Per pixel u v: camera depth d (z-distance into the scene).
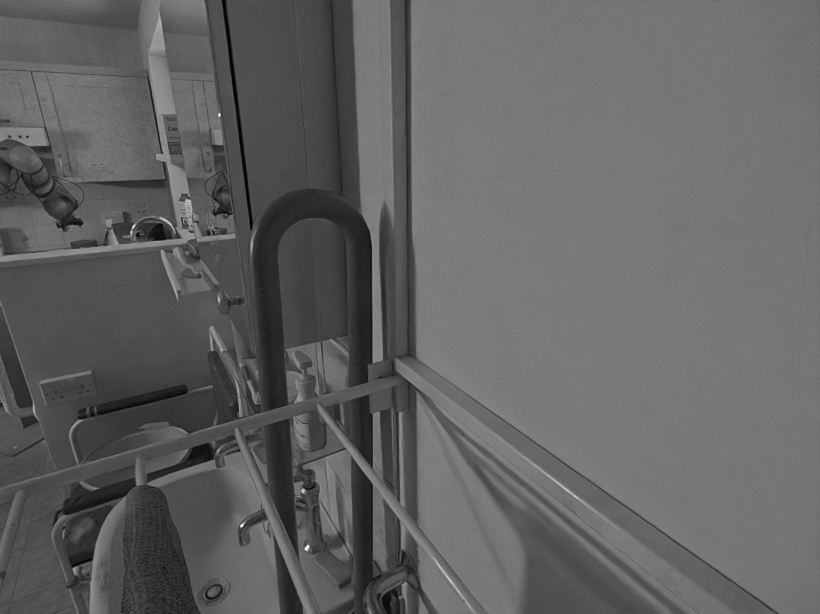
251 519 0.824
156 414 1.739
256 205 0.578
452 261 0.437
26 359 1.478
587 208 0.297
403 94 0.450
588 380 0.322
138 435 1.550
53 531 1.130
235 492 1.163
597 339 0.309
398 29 0.429
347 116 0.577
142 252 1.550
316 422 0.709
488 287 0.398
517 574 0.438
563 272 0.323
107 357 1.597
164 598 0.276
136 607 0.269
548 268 0.335
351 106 0.562
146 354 1.660
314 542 0.904
